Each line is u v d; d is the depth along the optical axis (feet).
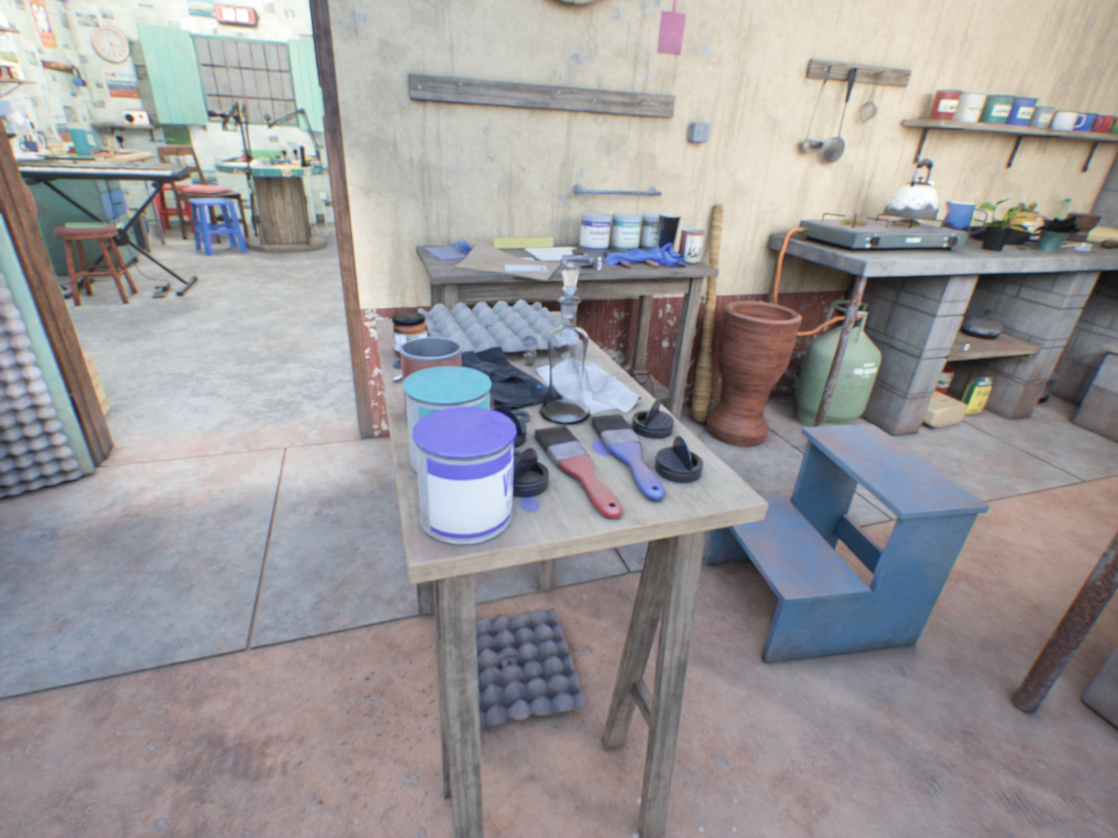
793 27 6.943
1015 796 3.820
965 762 4.015
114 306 11.959
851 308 6.972
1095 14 8.228
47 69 15.814
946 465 7.767
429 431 2.014
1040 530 6.569
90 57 17.839
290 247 17.454
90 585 5.018
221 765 3.725
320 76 5.680
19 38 14.578
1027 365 8.874
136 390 8.494
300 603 4.962
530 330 3.876
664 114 6.854
